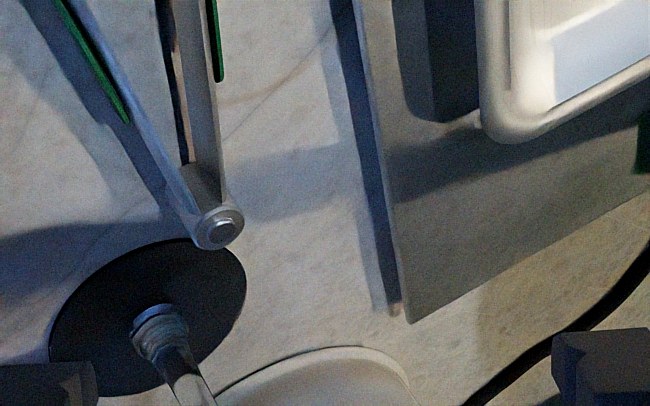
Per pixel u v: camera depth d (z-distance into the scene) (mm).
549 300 455
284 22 281
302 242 344
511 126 309
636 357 103
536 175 367
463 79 315
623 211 439
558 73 315
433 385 451
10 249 283
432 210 349
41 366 109
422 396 452
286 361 378
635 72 324
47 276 296
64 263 296
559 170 373
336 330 387
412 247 357
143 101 274
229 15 271
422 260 365
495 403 492
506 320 447
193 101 276
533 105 310
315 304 370
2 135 259
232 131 297
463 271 383
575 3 313
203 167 293
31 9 241
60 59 253
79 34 229
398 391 395
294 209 332
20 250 285
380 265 375
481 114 299
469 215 362
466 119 328
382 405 378
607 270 465
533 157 360
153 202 298
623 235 452
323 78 302
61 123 265
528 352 474
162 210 302
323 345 388
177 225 309
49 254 291
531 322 460
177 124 285
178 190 275
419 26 291
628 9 322
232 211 285
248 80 288
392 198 334
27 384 105
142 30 260
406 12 285
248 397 372
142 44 262
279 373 377
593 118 363
